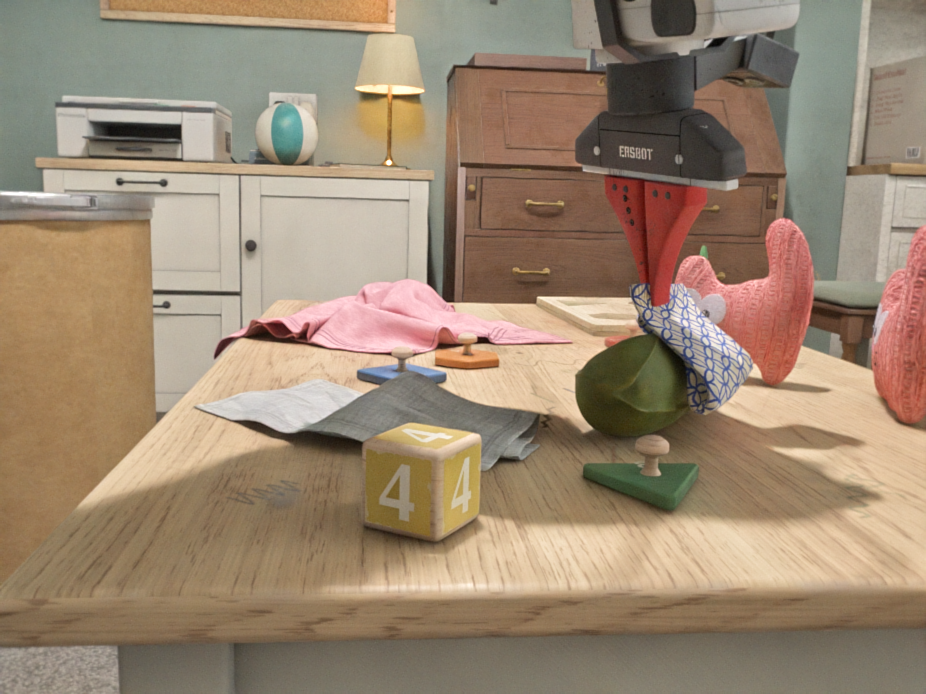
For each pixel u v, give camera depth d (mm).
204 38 2750
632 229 574
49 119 2744
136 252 1399
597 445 545
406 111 2846
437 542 383
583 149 594
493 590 341
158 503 421
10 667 1261
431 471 374
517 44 2846
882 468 514
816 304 2312
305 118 2406
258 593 332
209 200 2377
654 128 528
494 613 341
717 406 550
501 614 341
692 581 352
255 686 389
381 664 393
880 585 357
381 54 2614
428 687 397
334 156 2847
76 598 325
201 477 461
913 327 595
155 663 367
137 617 327
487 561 365
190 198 2371
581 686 404
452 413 546
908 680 421
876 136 2823
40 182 2772
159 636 329
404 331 874
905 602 357
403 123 2851
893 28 2950
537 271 2452
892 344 615
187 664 368
